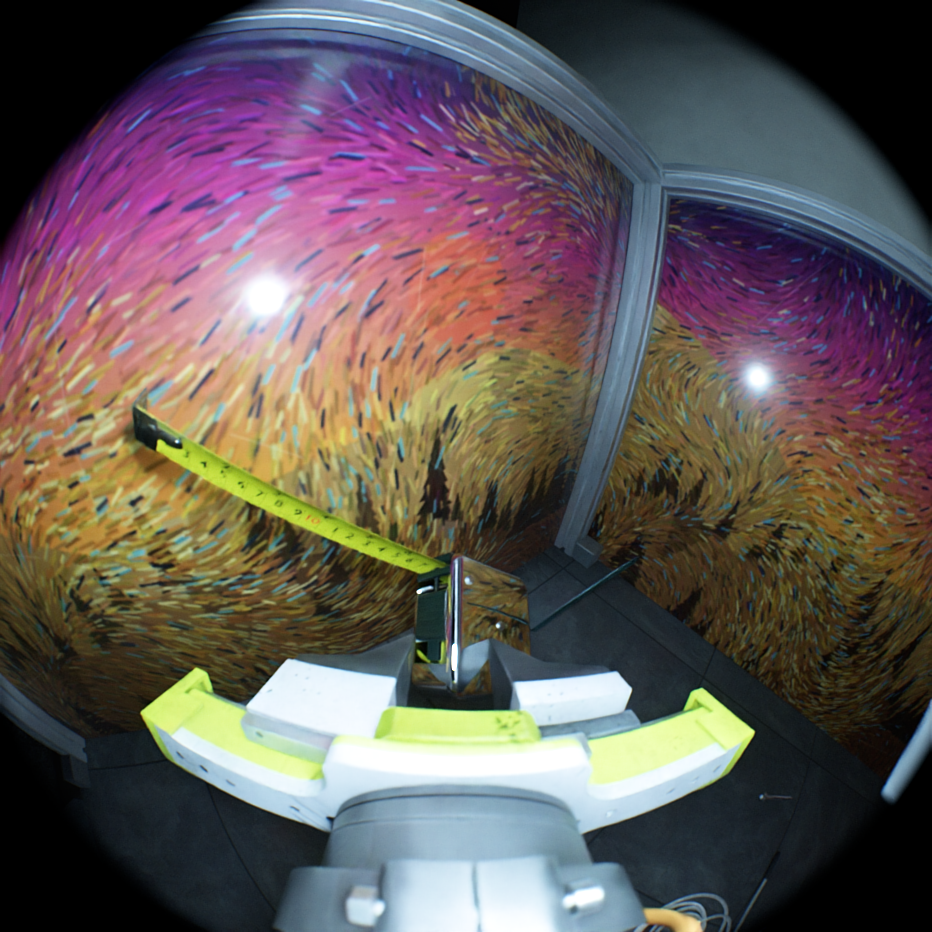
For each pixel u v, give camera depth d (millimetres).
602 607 432
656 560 426
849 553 168
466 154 132
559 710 73
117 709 107
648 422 386
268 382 149
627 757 55
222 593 182
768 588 275
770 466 257
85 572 87
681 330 304
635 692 307
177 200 55
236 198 78
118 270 52
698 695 73
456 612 135
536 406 321
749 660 298
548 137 147
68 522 72
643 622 406
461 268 188
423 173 129
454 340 218
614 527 480
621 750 58
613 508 473
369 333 176
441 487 289
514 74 81
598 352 348
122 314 67
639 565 454
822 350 161
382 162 111
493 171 151
